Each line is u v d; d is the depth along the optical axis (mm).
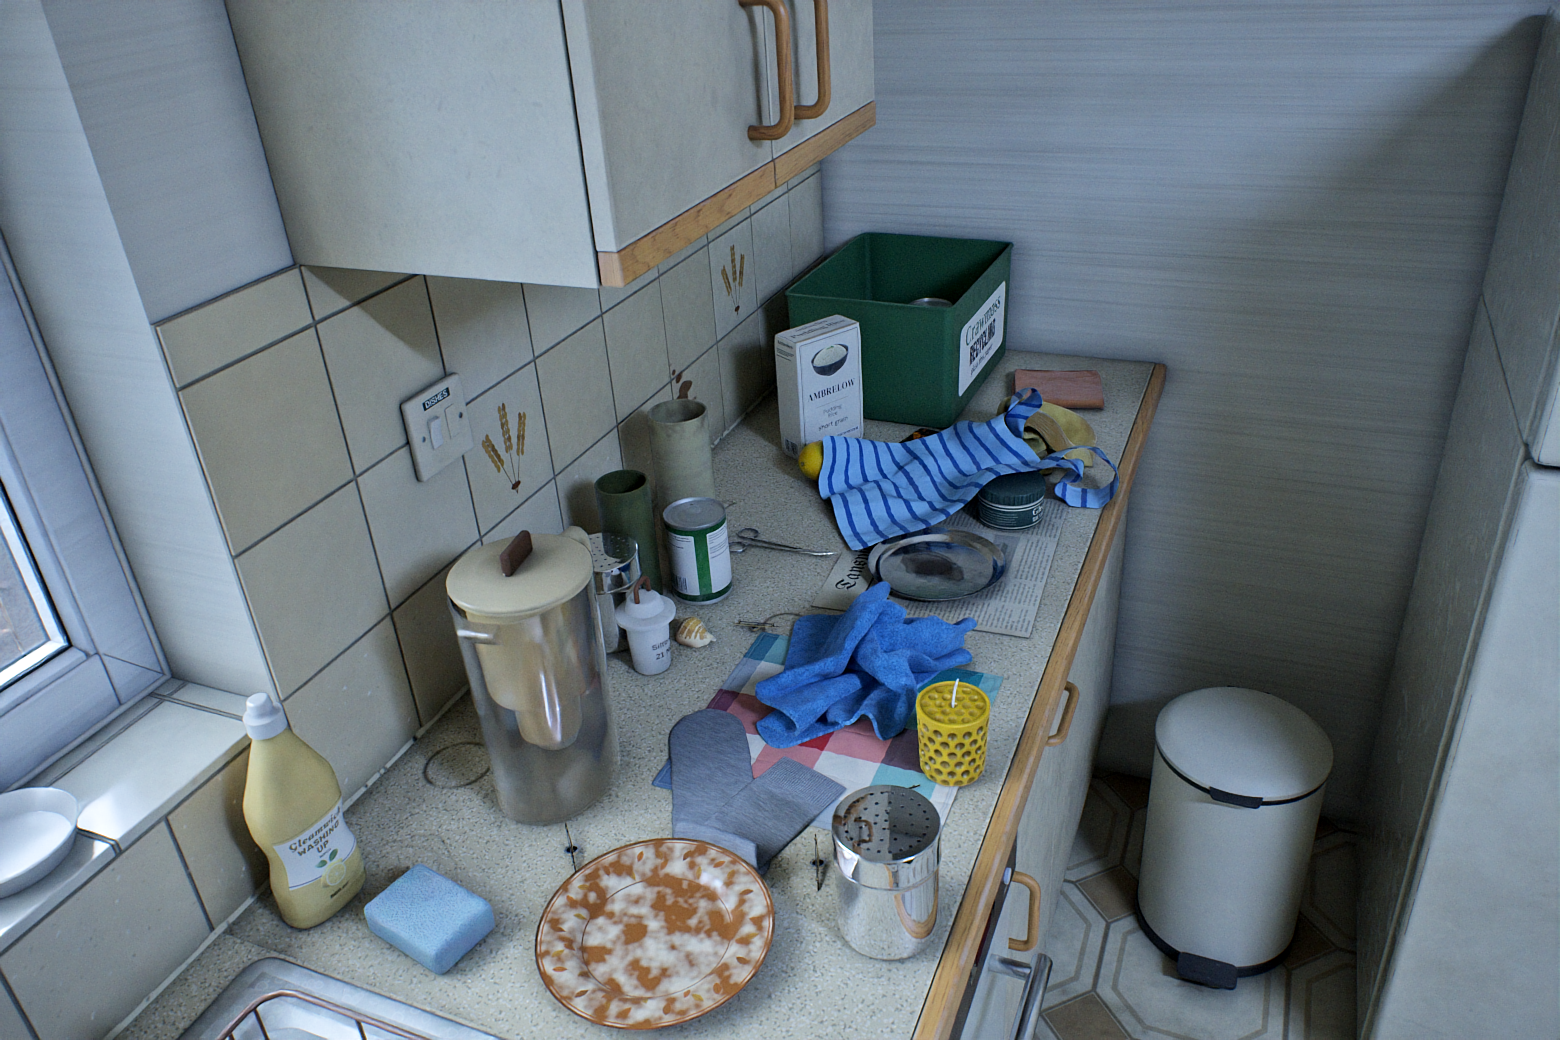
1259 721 1898
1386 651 2093
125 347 911
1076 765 1939
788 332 1702
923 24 1894
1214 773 1827
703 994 923
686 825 1067
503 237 911
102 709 1047
